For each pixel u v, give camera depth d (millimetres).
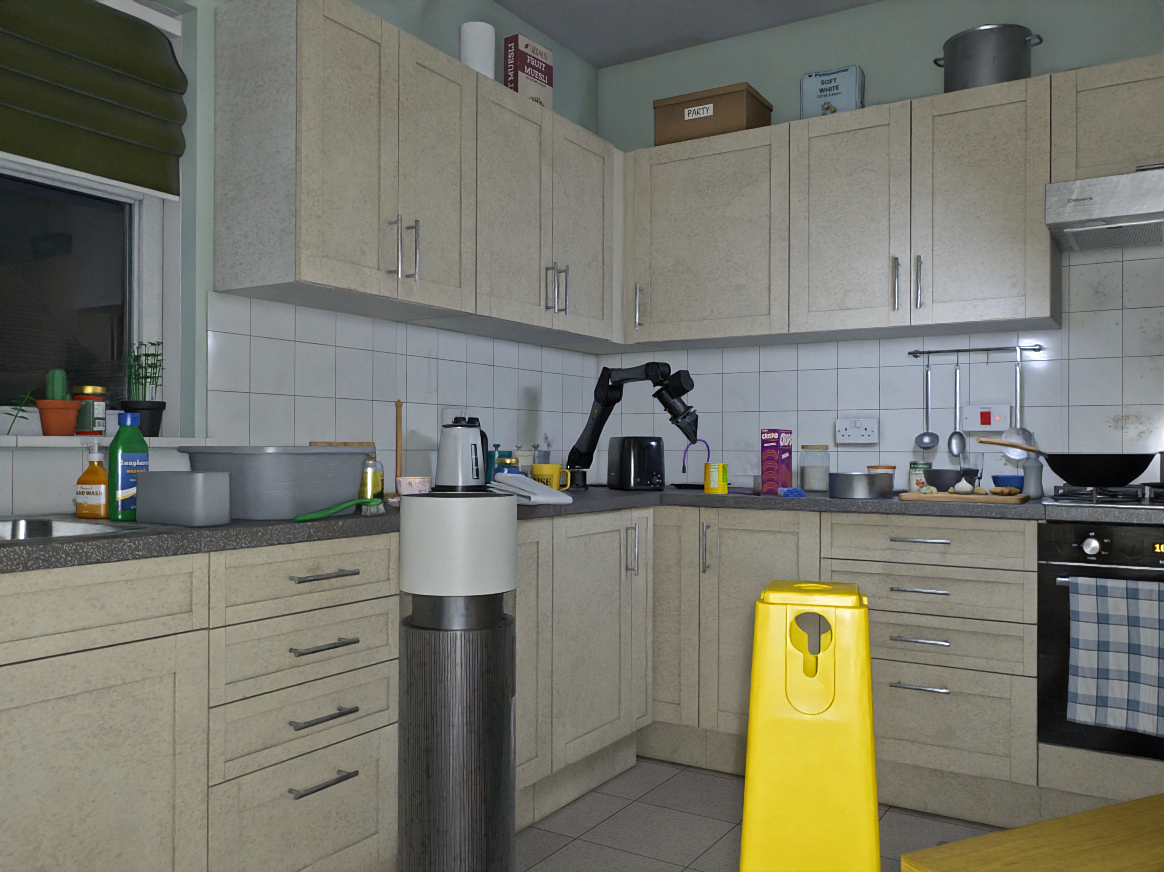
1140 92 2701
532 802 2687
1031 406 3127
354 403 2826
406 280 2557
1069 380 3068
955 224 2961
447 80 2708
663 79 3857
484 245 2844
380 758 2092
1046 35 3115
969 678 2669
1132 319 2976
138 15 2277
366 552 2063
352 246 2399
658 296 3508
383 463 2929
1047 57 3114
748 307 3322
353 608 2023
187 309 2397
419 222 2610
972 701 2670
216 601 1735
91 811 1543
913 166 3024
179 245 2412
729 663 3057
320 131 2301
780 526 2963
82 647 1524
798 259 3221
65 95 2117
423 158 2623
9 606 1434
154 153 2311
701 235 3418
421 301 2608
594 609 2863
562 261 3203
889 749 2784
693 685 3116
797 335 3300
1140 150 2700
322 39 2306
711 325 3389
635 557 2992
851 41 3454
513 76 3232
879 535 2808
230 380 2457
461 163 2755
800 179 3219
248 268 2348
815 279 3196
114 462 1882
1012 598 2617
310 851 1931
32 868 1463
